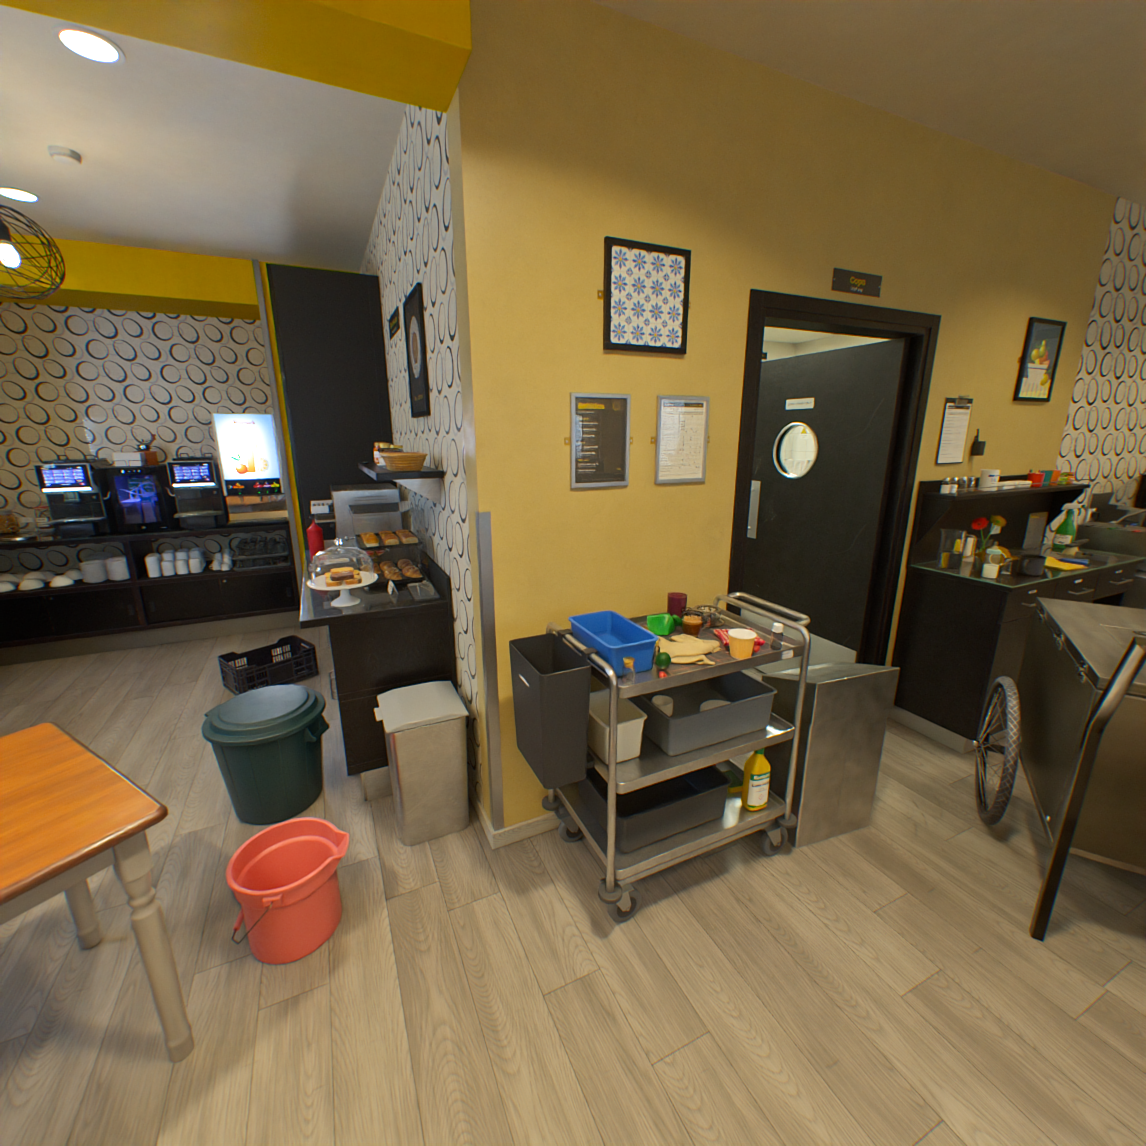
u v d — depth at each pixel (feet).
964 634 8.609
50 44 5.671
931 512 8.844
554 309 5.677
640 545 6.852
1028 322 9.218
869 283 7.466
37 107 6.751
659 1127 4.130
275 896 5.114
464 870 6.582
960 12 5.314
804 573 10.521
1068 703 5.629
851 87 6.457
